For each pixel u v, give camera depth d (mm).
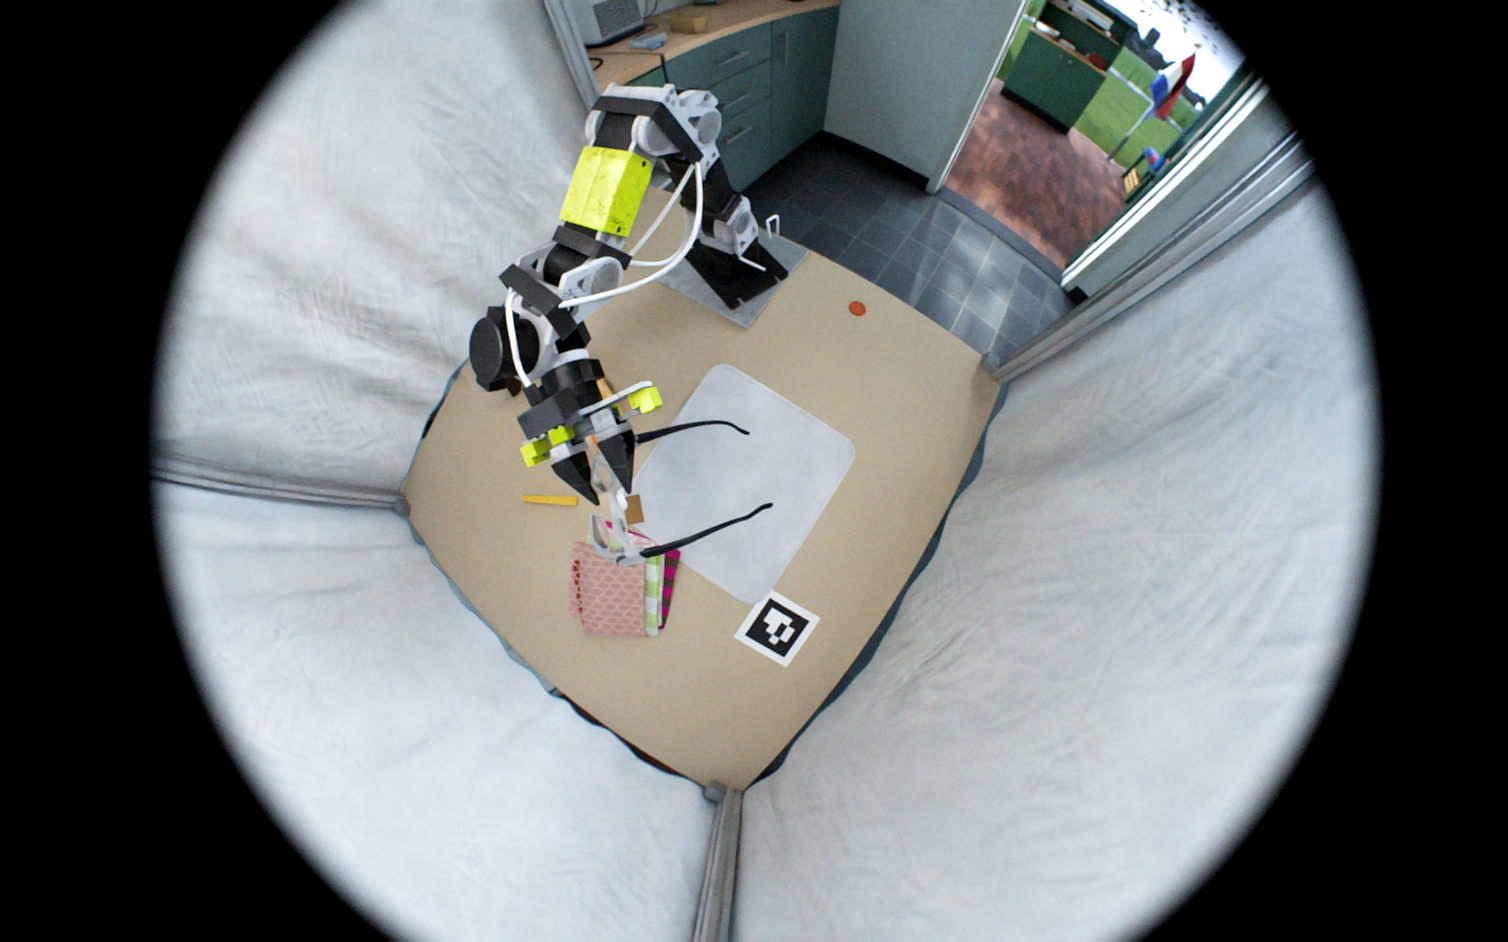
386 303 342
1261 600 51
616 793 343
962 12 539
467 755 242
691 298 583
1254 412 86
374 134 159
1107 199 1638
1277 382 67
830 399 556
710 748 455
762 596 502
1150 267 201
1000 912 56
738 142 1105
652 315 586
